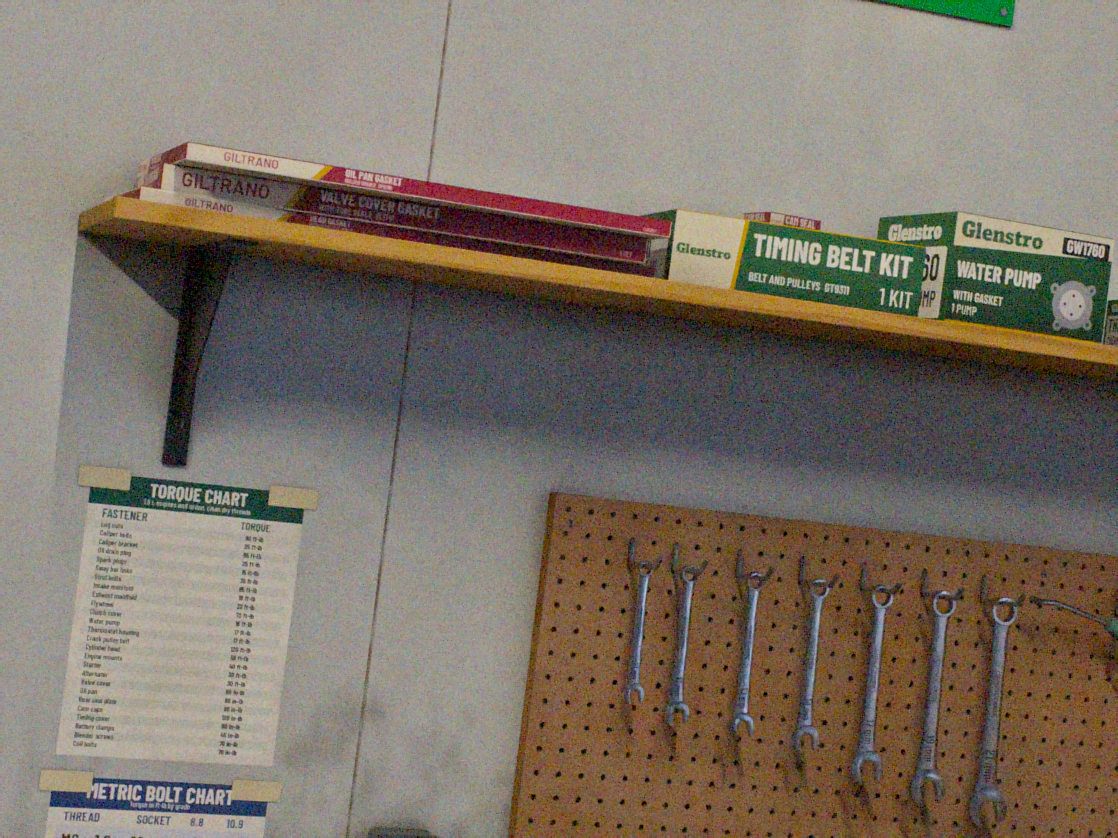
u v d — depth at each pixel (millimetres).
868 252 2105
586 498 2225
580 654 2230
